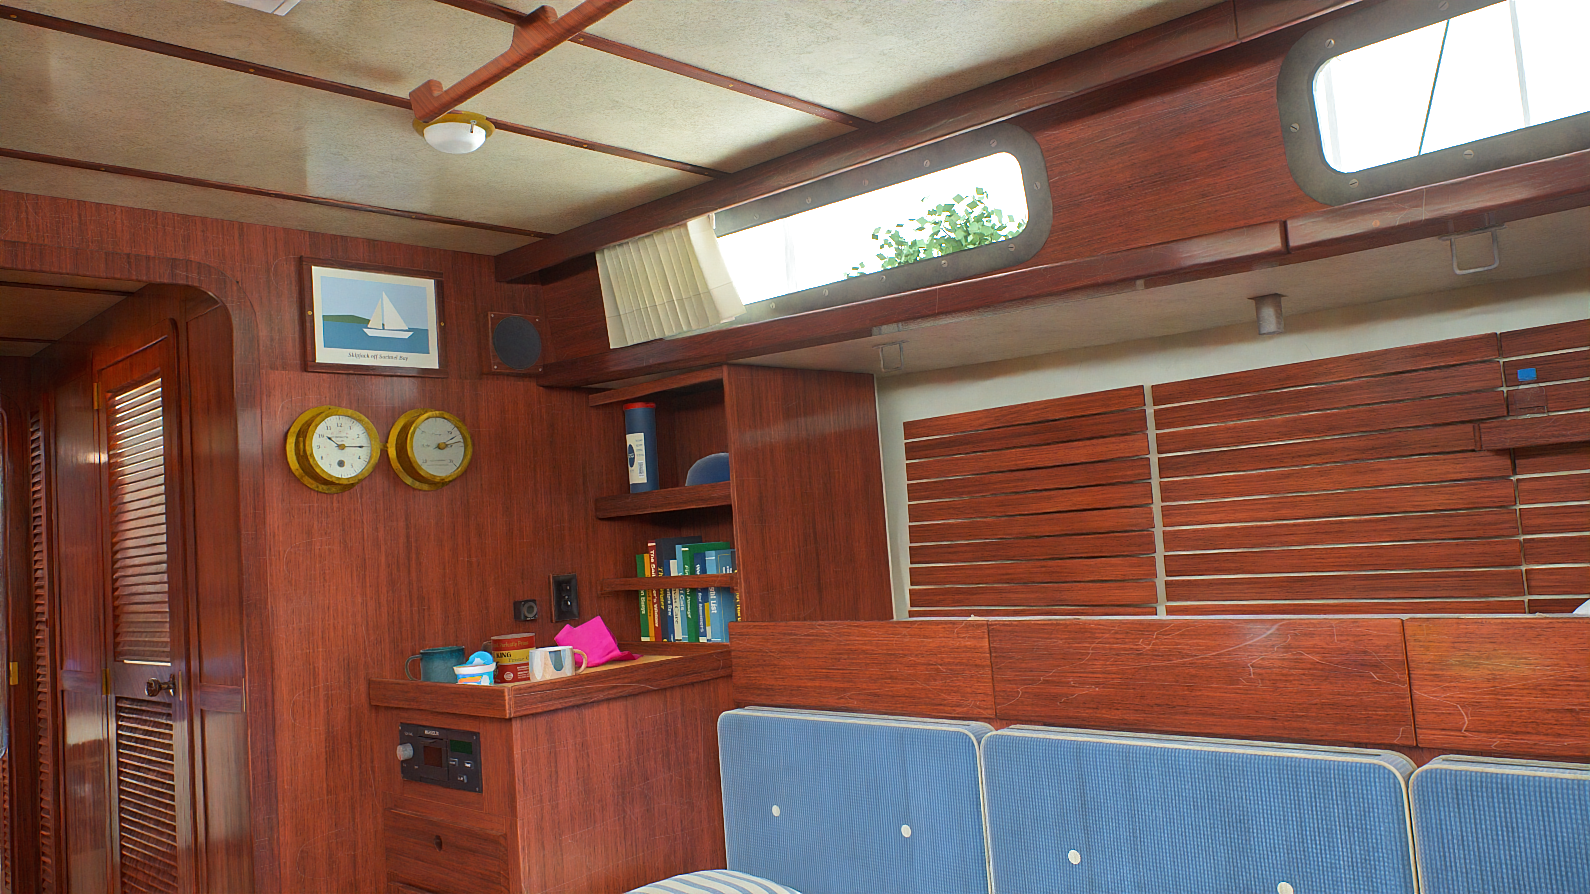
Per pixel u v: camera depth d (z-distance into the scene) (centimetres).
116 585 308.7
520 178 233.5
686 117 207.0
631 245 264.7
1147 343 271.1
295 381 252.5
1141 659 191.0
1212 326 258.4
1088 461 280.5
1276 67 184.3
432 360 275.8
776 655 250.1
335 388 258.7
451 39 168.8
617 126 208.8
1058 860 194.5
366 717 255.7
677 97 197.4
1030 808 198.1
